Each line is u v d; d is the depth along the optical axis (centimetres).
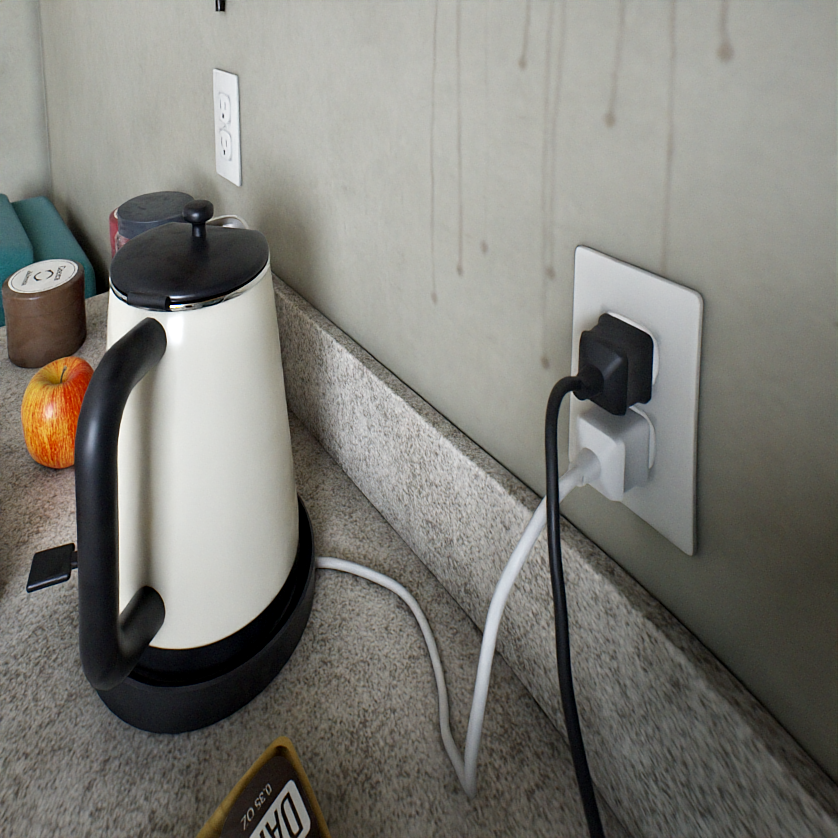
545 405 40.0
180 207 71.0
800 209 27.7
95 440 33.1
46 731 40.5
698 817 33.5
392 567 49.0
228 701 39.8
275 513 43.1
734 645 32.4
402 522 50.9
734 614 32.1
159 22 97.0
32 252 127.9
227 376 40.2
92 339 79.8
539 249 39.4
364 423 54.4
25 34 184.5
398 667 42.3
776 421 29.4
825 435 28.2
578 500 38.6
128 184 119.5
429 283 48.4
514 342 41.7
